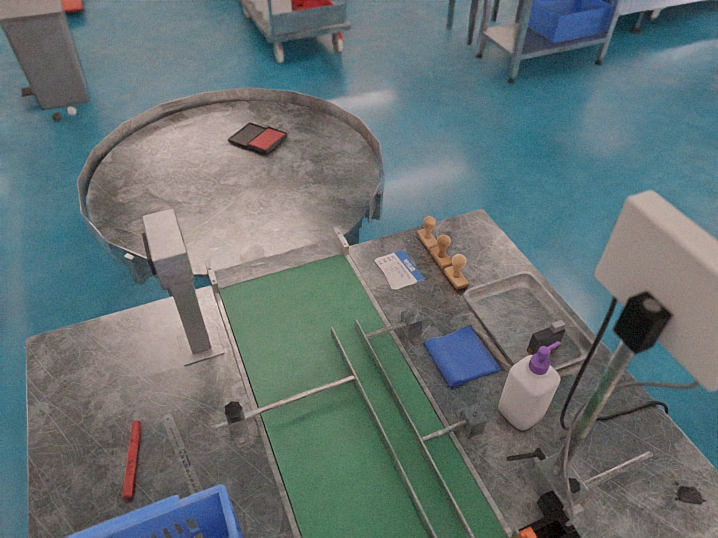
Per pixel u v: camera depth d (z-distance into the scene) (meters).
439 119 3.246
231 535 0.738
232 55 3.797
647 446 1.013
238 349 1.184
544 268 2.408
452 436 1.023
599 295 2.302
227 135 1.727
